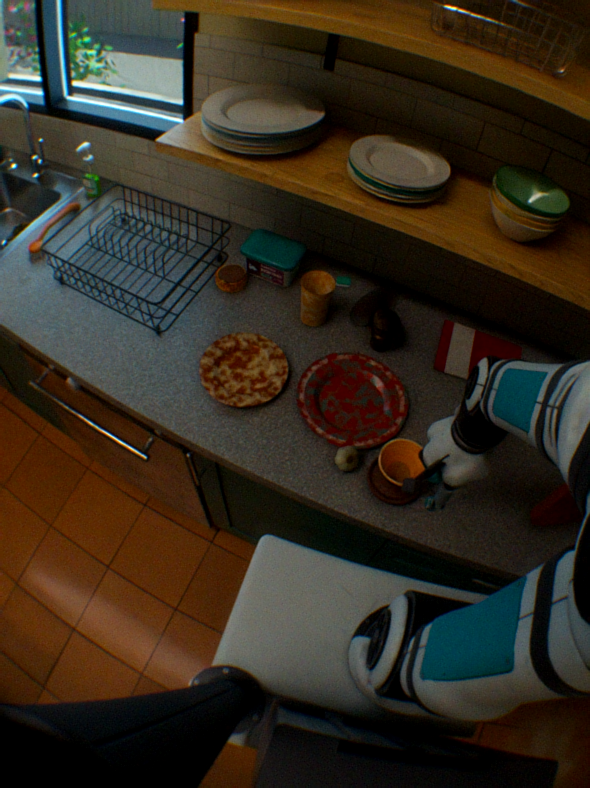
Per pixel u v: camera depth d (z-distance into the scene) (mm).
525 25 747
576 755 1151
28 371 1280
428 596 405
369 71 917
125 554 1479
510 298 1198
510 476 977
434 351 1169
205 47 981
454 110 917
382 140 918
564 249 876
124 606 1349
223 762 1044
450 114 927
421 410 1053
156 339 1045
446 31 650
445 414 1056
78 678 1109
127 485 1657
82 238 1211
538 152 911
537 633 178
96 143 1316
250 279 1217
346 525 1045
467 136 948
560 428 253
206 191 1308
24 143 1432
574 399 246
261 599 493
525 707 1311
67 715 65
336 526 1074
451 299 1272
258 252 1165
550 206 842
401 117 970
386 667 348
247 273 1229
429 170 886
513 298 1194
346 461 910
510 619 215
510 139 916
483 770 265
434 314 1251
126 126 1241
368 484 896
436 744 350
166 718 117
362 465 943
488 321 1270
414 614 373
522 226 789
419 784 254
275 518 1200
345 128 1034
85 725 65
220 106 894
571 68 706
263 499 1123
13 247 1137
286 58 950
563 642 157
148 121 1242
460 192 932
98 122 1262
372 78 927
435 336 1201
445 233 829
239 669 425
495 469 984
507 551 862
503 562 846
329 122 1036
